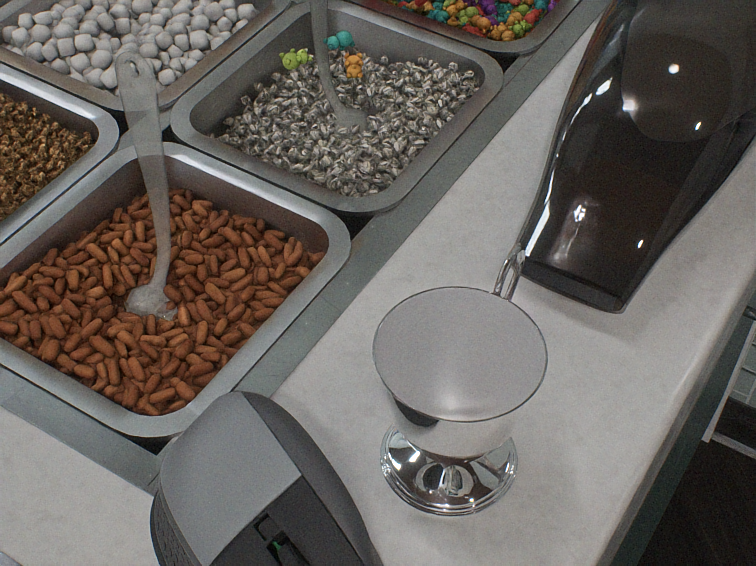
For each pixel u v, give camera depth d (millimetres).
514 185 621
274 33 719
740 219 605
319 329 545
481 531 472
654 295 566
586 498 483
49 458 494
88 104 667
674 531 1466
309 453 418
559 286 544
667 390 524
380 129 665
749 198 616
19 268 585
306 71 724
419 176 626
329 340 543
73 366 536
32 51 707
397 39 726
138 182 644
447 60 713
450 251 585
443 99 682
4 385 519
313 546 406
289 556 404
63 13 739
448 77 705
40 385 522
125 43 720
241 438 431
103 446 497
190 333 559
